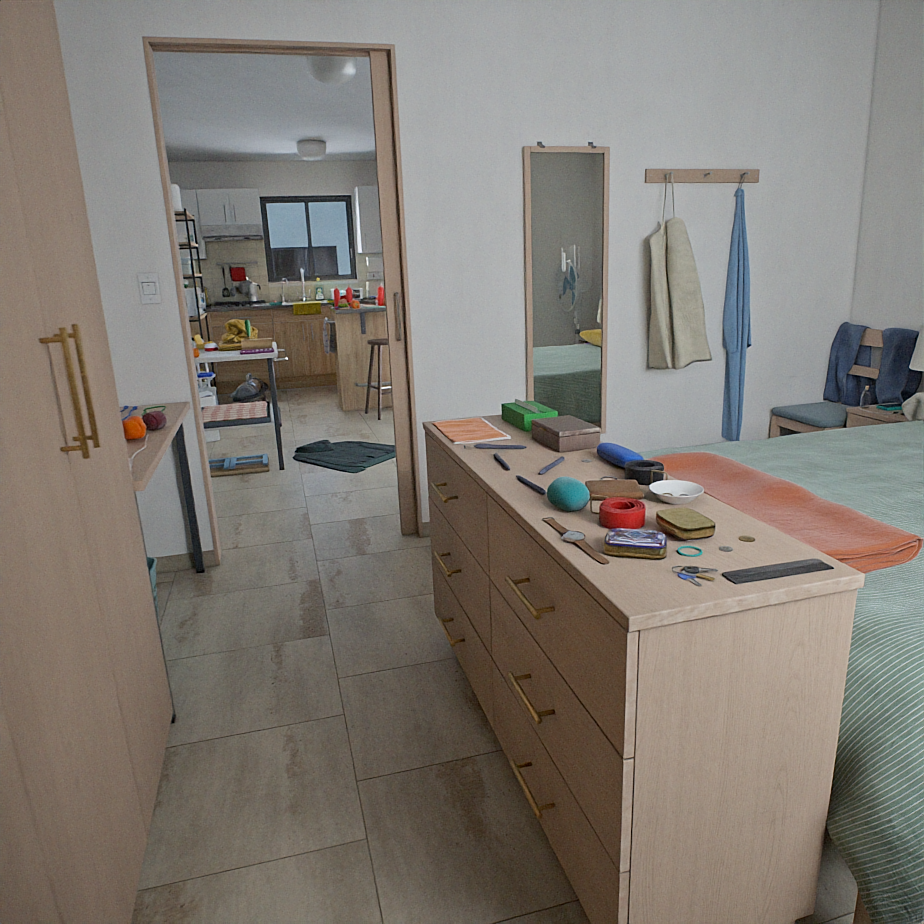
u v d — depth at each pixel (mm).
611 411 3444
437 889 1443
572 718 1239
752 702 1087
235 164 7443
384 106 2864
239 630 2535
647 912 1144
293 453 4982
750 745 1109
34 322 1157
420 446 3229
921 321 3271
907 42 3167
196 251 6889
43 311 1210
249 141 6383
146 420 2349
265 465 4609
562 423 1901
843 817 1176
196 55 3808
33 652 997
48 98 1369
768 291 3511
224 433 5697
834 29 3254
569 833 1319
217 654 2379
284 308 7394
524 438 1986
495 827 1599
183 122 5461
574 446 1830
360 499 3930
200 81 4327
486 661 1794
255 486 4246
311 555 3182
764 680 1082
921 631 1230
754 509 1783
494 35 2868
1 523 937
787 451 2442
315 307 7434
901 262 3340
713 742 1086
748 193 3347
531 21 2892
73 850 1057
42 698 1010
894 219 3350
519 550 1430
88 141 2584
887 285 3432
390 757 1845
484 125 2947
